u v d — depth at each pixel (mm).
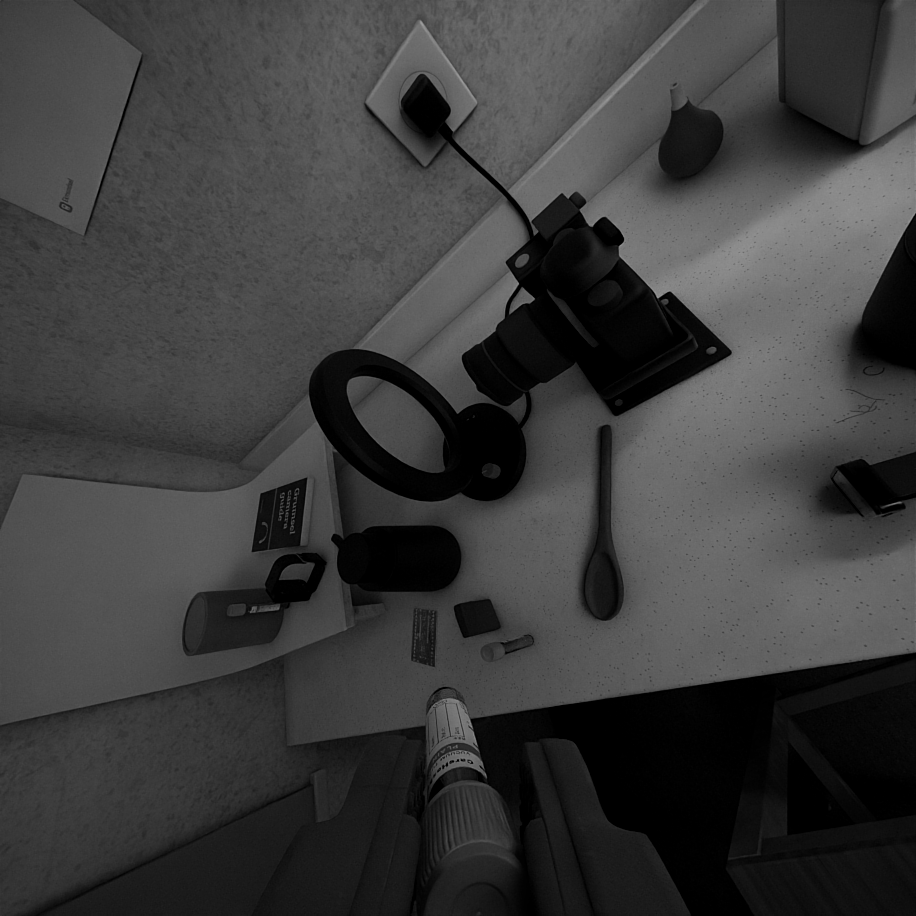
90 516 606
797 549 286
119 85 324
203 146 373
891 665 720
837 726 831
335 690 587
